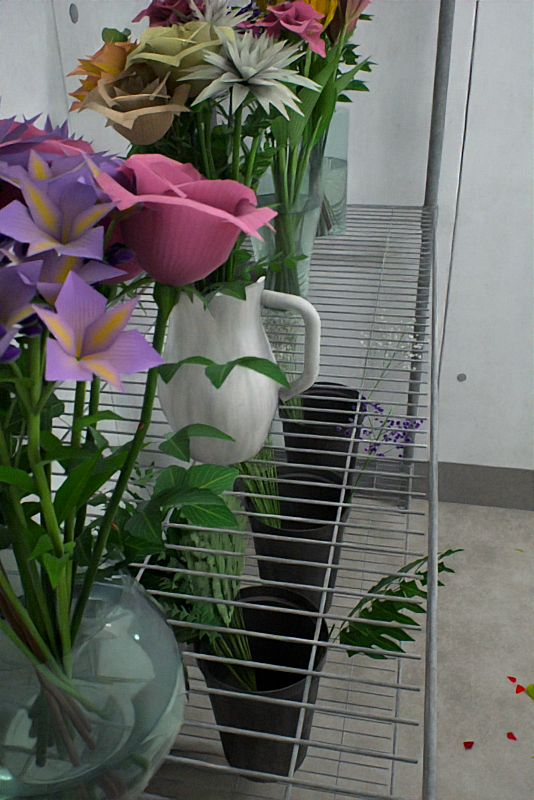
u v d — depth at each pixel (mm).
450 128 1336
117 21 976
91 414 342
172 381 623
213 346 600
